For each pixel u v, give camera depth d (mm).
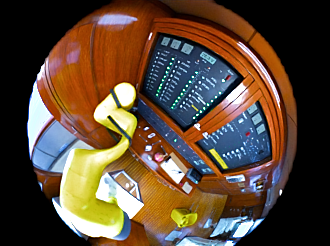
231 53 95
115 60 255
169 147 818
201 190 1390
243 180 387
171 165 707
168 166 689
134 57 328
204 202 1213
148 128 767
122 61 295
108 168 1025
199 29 88
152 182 1228
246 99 156
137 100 717
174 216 764
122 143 138
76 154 58
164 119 569
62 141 517
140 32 170
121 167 1156
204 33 94
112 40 130
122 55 257
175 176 653
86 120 370
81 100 247
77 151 63
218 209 1069
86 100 283
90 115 383
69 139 702
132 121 186
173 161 741
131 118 187
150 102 560
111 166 1074
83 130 380
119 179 1012
